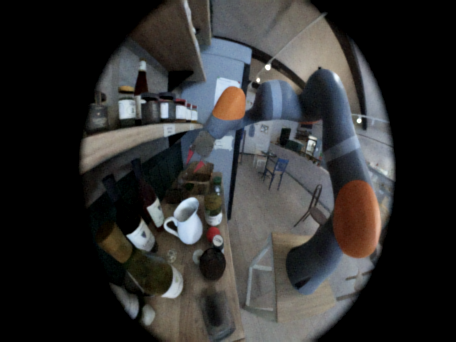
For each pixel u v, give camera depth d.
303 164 2.778
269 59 1.344
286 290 0.216
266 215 1.566
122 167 0.158
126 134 0.060
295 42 0.745
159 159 0.393
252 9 0.434
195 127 0.426
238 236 1.158
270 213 1.619
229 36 0.979
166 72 0.294
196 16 0.156
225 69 0.525
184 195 0.504
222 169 0.891
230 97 0.262
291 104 0.224
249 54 0.493
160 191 0.415
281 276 0.271
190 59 0.257
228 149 0.821
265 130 4.759
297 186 2.786
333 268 0.135
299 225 1.381
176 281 0.126
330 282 0.458
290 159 3.471
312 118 0.244
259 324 0.328
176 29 0.100
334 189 0.173
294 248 0.352
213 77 0.535
